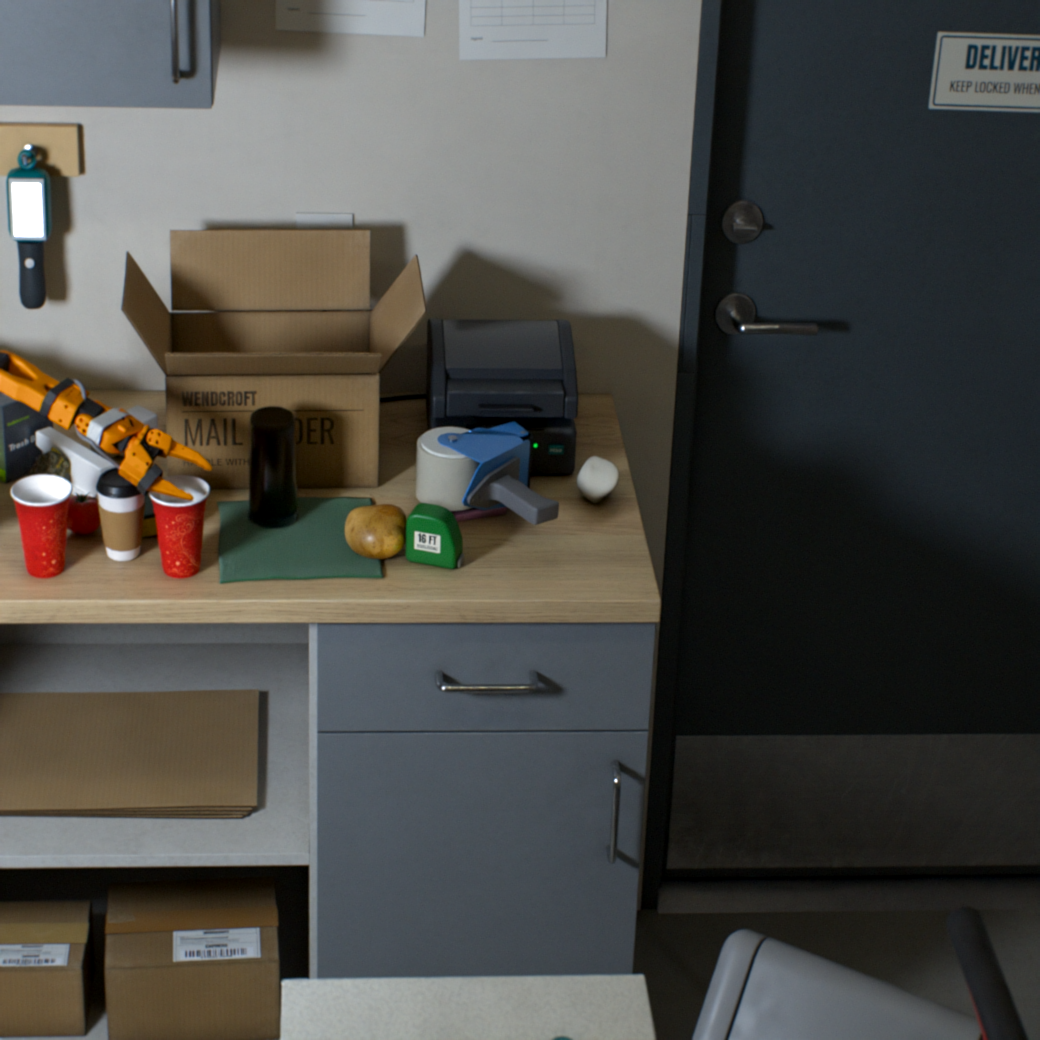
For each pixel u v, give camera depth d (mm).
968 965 1980
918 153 3687
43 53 3163
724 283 3753
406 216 3592
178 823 3419
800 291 3768
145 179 3538
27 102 3189
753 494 3910
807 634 4027
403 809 3313
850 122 3658
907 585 4002
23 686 3715
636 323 3691
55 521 3123
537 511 3247
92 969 3729
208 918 3655
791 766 4132
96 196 3543
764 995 2613
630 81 3531
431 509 3216
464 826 3332
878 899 4195
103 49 3167
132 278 3399
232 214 3570
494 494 3308
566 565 3249
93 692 3679
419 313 3341
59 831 3390
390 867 3351
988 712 4118
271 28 3458
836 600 4004
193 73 3189
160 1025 3602
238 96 3497
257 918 3660
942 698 4099
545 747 3288
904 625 4034
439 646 3210
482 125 3542
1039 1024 3925
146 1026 3600
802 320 3789
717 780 4133
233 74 3482
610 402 3704
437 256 3622
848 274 3762
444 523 3201
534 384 3437
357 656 3207
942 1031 2535
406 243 3610
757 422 3857
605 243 3633
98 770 3497
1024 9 3605
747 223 3693
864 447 3889
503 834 3342
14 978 3575
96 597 3123
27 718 3607
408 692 3236
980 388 3861
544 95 3530
